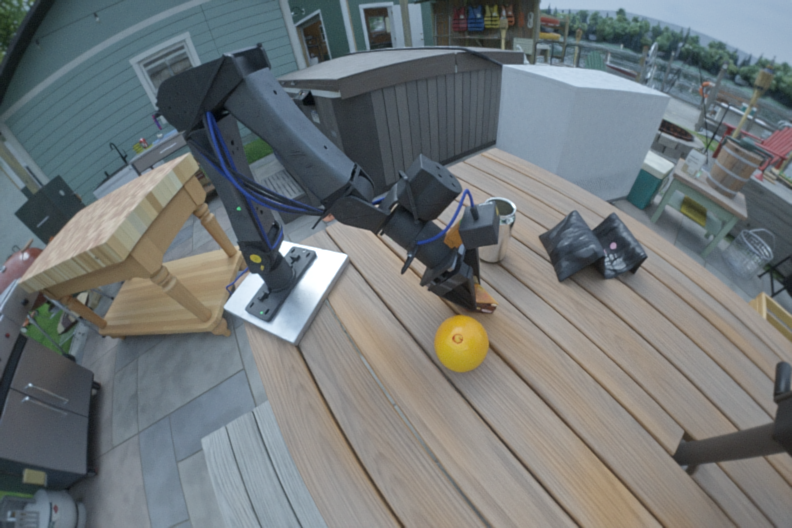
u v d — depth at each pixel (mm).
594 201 577
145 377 1208
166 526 662
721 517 117
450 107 1808
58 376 828
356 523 249
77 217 1044
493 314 422
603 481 221
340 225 640
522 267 476
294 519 450
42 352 779
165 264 1586
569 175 1208
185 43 2284
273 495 490
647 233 477
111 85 1974
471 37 4129
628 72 3853
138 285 1490
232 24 2466
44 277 688
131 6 1516
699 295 343
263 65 230
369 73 1306
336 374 395
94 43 1500
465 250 368
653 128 1031
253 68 228
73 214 1561
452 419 326
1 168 1959
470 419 321
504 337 392
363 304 476
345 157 318
